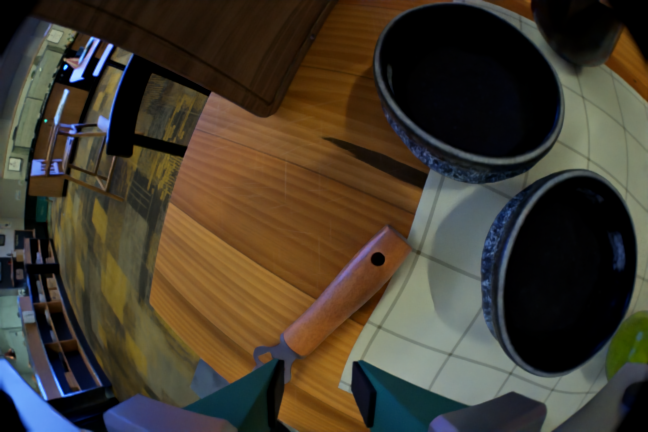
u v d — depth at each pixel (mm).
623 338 74
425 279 181
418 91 167
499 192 162
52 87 1703
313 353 214
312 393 213
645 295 79
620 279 74
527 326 130
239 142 250
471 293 168
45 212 4047
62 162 1215
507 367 149
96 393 1819
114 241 1722
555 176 91
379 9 196
